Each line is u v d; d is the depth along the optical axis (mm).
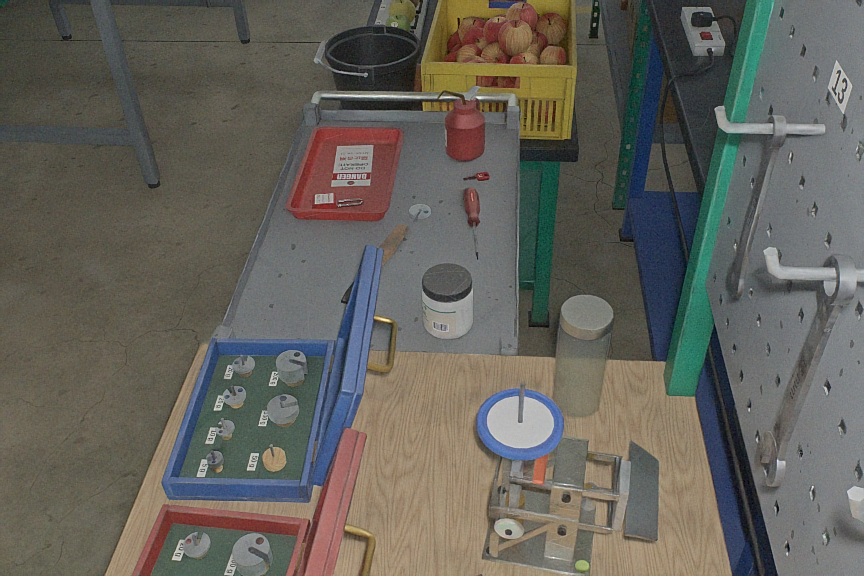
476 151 1664
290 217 1546
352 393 868
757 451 764
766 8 763
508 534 886
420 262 1436
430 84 1975
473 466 1037
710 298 952
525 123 2083
